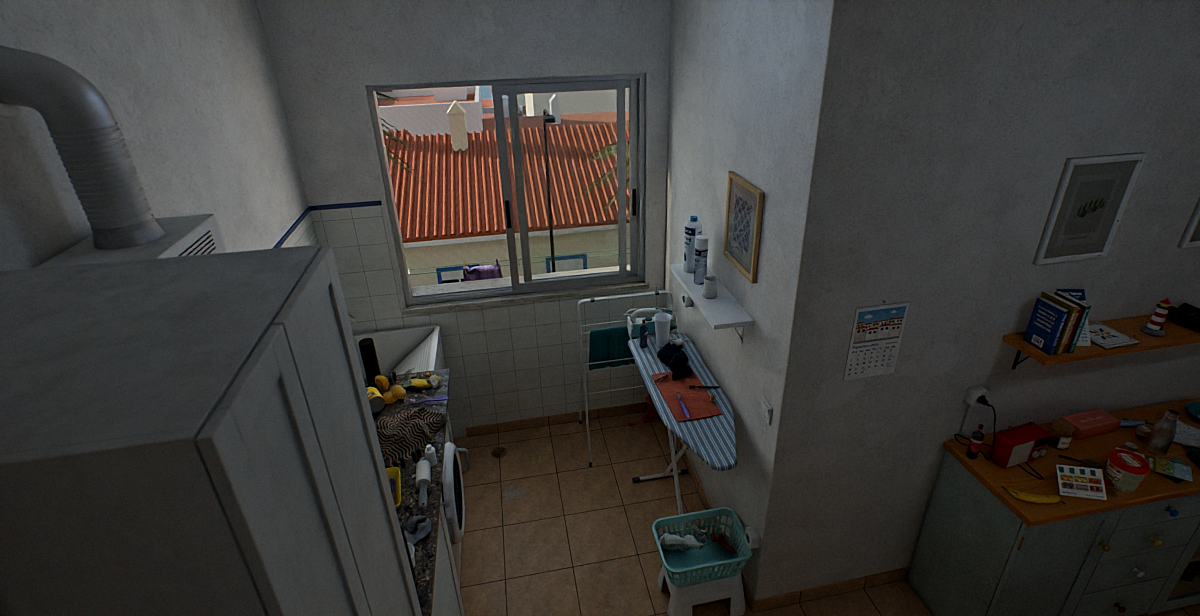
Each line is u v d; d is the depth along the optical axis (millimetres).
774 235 2046
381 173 2976
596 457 3542
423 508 1997
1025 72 1763
